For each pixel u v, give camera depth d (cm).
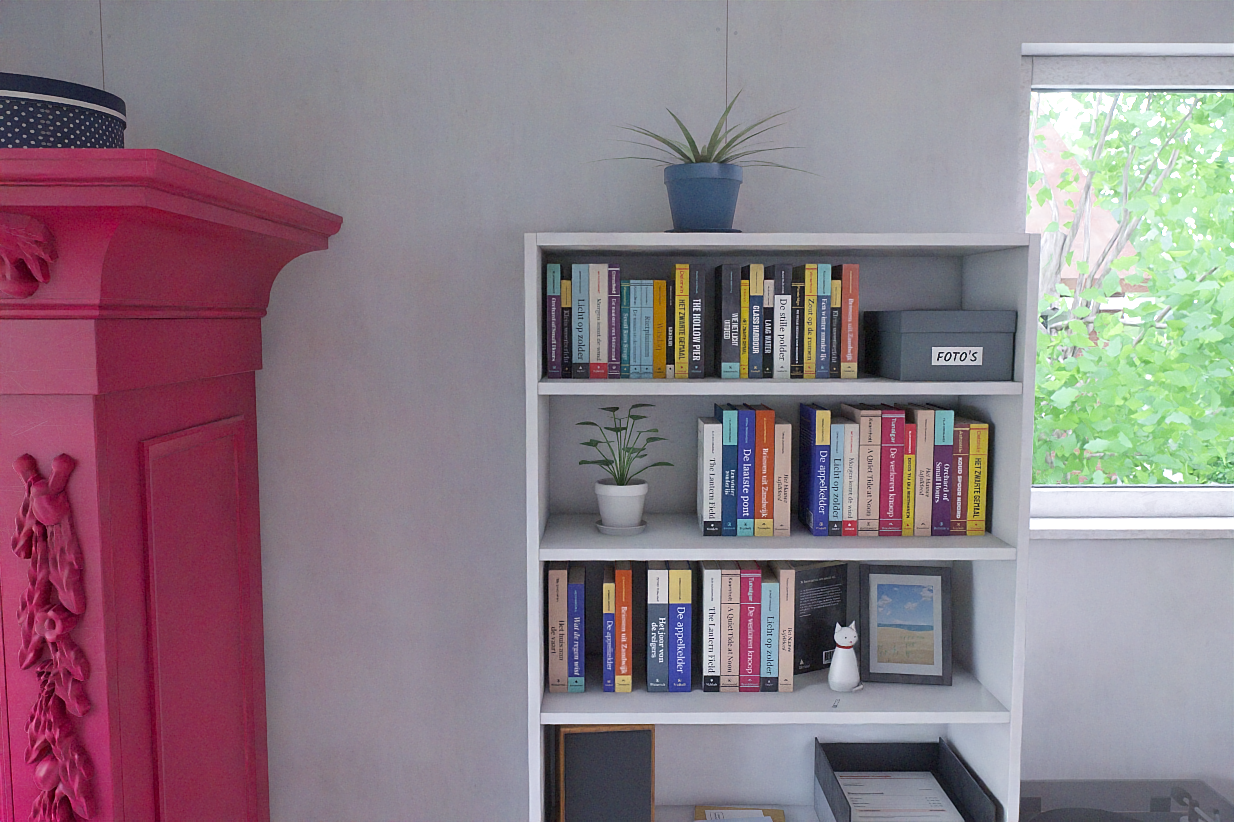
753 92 192.0
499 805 204.8
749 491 175.3
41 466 134.3
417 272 194.7
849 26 191.0
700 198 170.6
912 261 192.8
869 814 182.9
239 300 177.5
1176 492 209.0
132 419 144.3
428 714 202.9
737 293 173.2
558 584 176.5
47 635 133.7
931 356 167.3
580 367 174.1
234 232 150.1
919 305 193.6
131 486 144.0
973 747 187.2
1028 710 203.8
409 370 196.4
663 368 174.6
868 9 190.8
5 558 135.4
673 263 192.5
